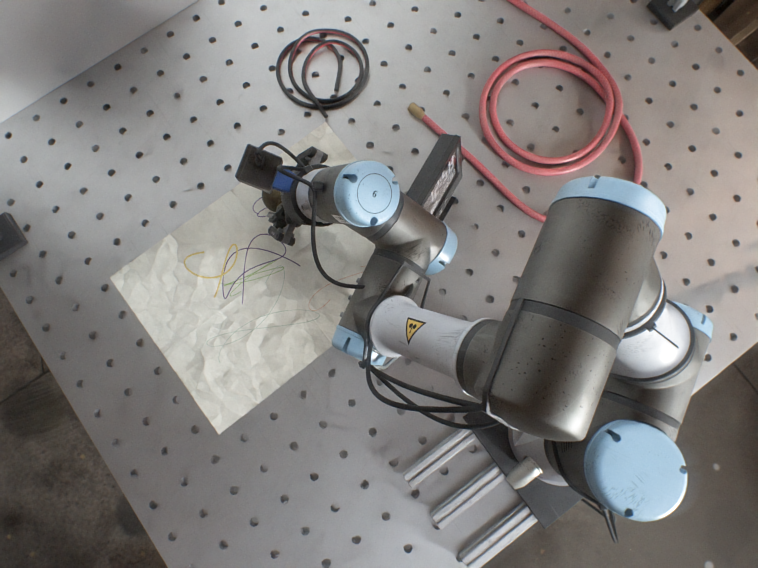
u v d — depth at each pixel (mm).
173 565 610
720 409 1448
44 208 694
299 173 514
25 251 683
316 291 670
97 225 689
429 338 362
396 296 433
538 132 710
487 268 675
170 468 631
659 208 285
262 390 647
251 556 611
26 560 1386
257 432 638
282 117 716
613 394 445
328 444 635
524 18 743
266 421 640
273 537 615
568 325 269
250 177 496
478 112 716
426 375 650
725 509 1399
